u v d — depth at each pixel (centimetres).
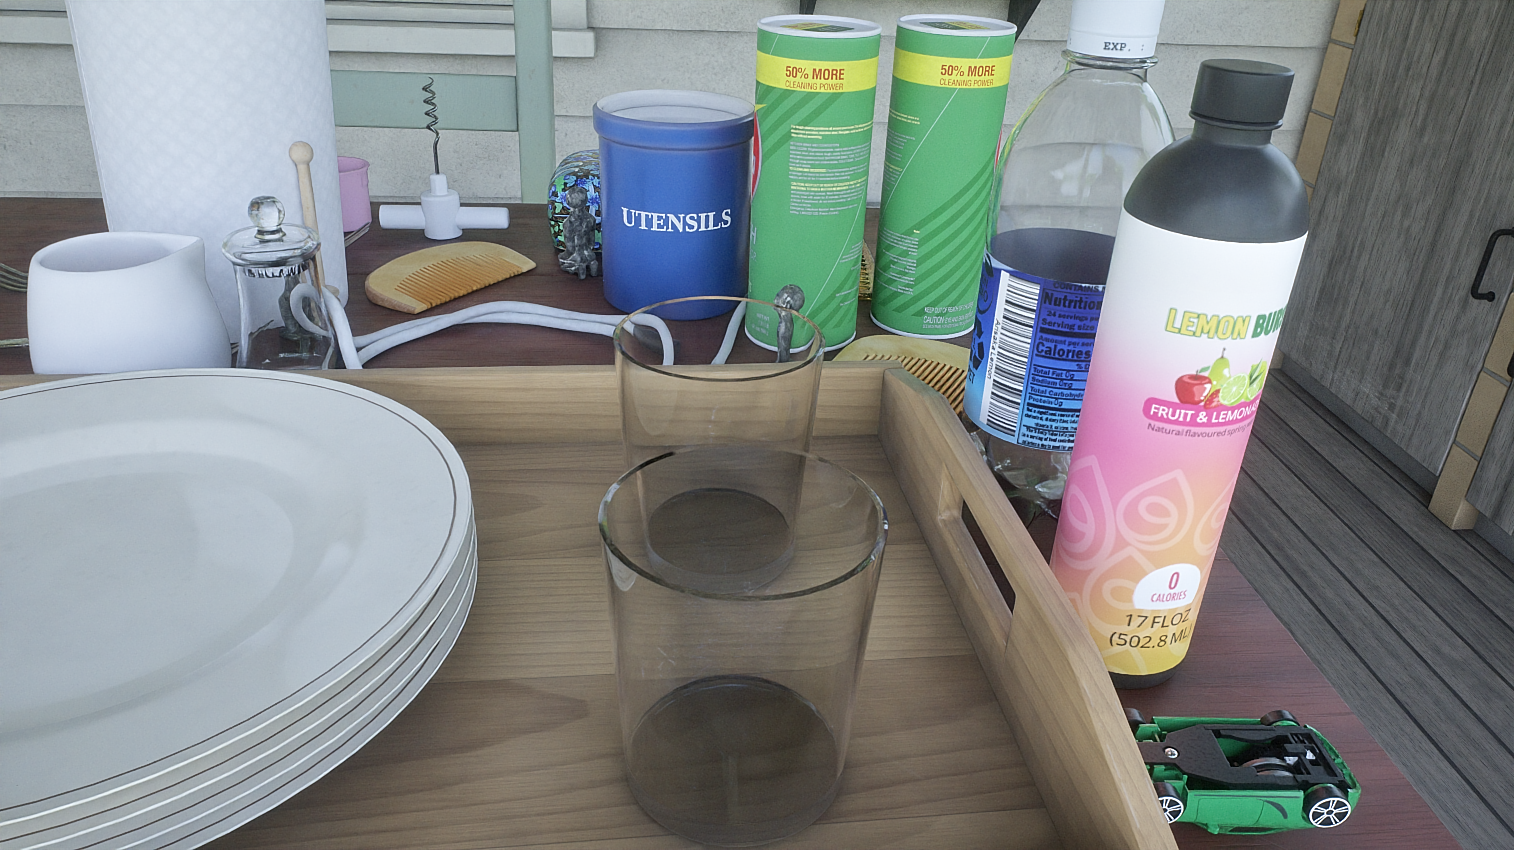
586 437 51.1
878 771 33.6
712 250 65.3
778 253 61.0
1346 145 216.1
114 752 26.9
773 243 61.0
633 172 62.9
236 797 27.7
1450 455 188.7
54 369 48.8
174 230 57.7
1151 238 31.8
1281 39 224.7
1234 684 39.2
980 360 45.0
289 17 55.9
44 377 47.1
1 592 34.2
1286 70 30.5
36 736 27.7
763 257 61.9
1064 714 31.0
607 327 63.2
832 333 63.3
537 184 112.0
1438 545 184.3
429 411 49.5
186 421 42.6
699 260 65.2
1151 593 36.3
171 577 35.2
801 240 60.2
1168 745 32.8
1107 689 30.0
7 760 26.7
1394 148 202.1
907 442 47.4
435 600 33.9
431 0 213.1
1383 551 182.0
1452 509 188.3
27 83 207.2
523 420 50.3
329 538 37.0
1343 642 160.0
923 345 62.4
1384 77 204.7
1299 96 231.3
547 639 38.5
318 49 58.8
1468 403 184.5
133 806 26.3
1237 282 31.1
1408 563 179.1
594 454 50.2
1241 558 178.5
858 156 59.1
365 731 31.3
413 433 41.6
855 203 60.4
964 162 61.0
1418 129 195.7
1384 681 152.6
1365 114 210.3
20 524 37.5
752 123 63.8
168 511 38.6
